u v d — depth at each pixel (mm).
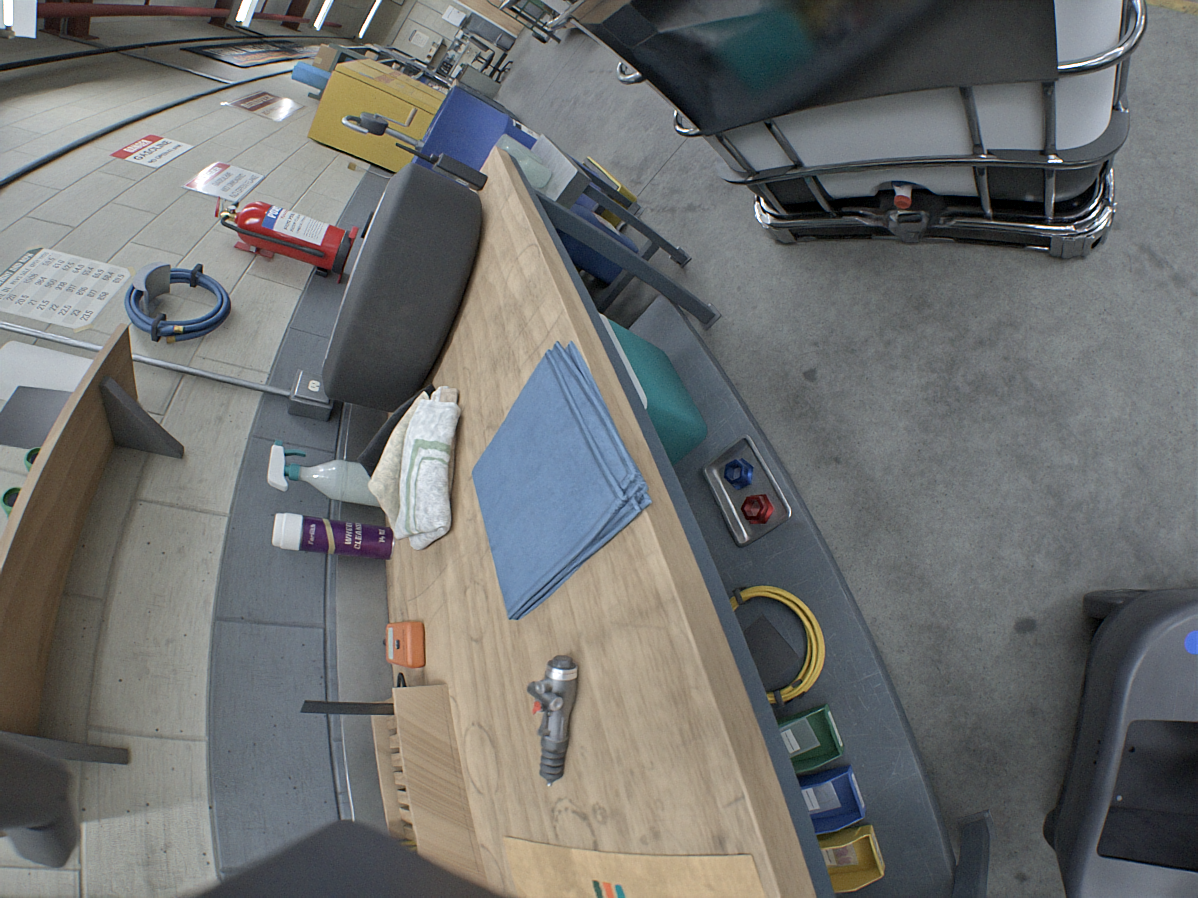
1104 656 282
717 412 1033
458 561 481
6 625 199
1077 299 502
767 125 700
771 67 523
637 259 1100
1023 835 376
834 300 1017
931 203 720
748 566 884
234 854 318
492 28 6348
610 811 231
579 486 307
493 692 371
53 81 586
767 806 169
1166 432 344
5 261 388
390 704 407
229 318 837
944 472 741
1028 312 601
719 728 192
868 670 626
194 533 557
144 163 831
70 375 386
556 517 321
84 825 198
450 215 600
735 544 923
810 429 1033
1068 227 446
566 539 306
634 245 1742
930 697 652
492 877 316
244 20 1843
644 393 898
